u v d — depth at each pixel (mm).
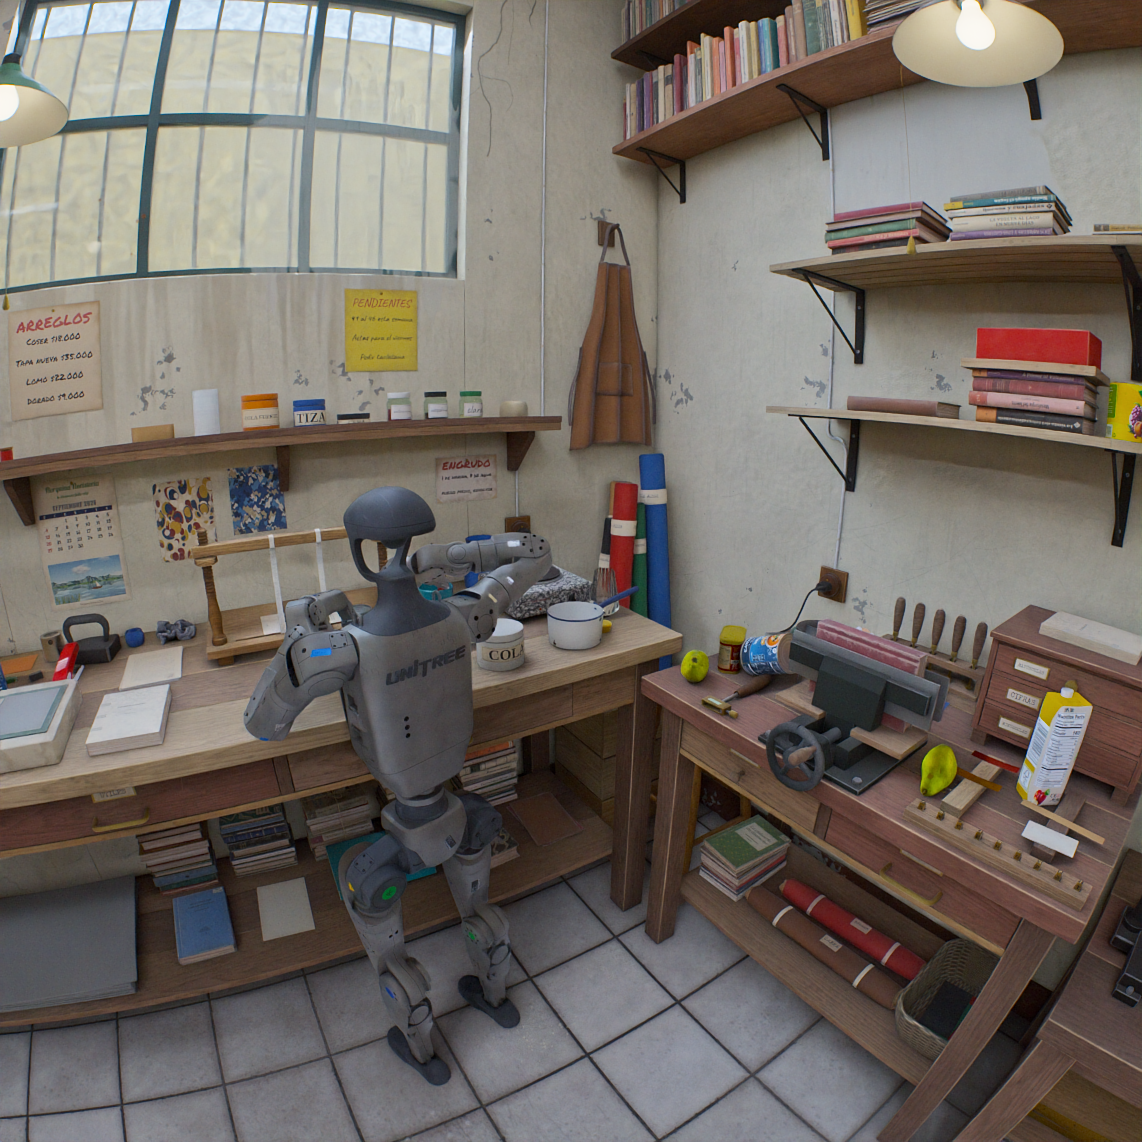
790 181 1417
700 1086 1069
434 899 1424
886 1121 901
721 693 1241
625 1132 963
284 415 1424
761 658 1252
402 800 943
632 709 1447
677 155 1675
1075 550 996
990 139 937
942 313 1160
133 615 1309
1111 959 652
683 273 1842
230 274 1253
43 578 1154
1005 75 640
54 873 1254
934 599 1304
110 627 1279
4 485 960
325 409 1388
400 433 1442
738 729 1096
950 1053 739
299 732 947
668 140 1563
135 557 1286
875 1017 1038
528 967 1431
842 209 1309
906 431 1303
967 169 1007
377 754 842
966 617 1235
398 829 932
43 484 1110
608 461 2020
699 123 1430
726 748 1189
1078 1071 550
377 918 948
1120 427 759
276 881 1420
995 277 989
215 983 1058
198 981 1051
